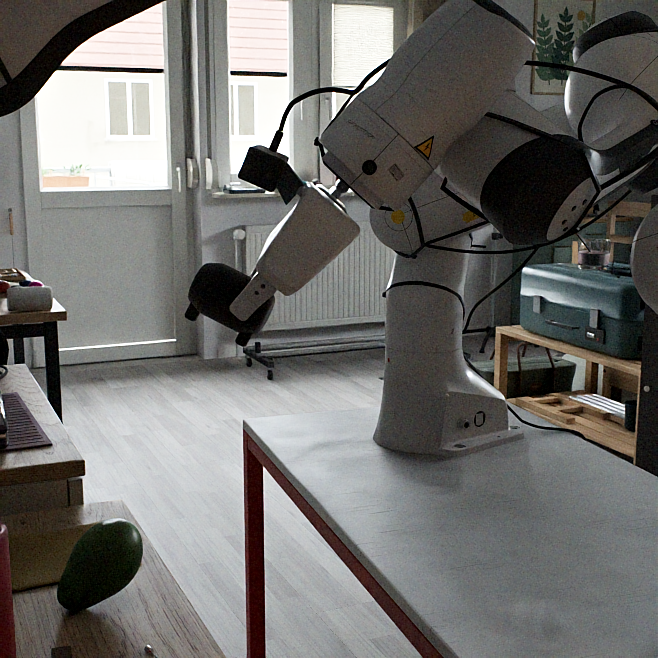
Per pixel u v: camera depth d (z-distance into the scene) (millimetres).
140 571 1025
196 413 4381
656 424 2427
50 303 2313
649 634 862
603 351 3467
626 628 873
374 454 1360
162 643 878
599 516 1134
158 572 1023
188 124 5332
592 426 3689
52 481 1219
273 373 5141
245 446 1527
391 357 1380
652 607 912
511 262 6201
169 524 3107
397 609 953
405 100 759
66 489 1228
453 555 1027
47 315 2306
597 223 5918
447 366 1363
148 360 5450
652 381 2417
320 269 724
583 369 4424
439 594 938
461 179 834
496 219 816
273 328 5503
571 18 6058
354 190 810
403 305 1350
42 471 1211
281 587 2666
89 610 940
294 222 717
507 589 949
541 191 783
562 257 5855
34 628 905
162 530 3059
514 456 1351
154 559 1055
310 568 2785
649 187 1141
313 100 5635
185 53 5259
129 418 4302
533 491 1215
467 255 1390
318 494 1205
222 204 5367
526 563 1007
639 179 1139
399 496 1198
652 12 6308
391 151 760
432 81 751
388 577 975
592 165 801
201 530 3059
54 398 2372
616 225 5978
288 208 5527
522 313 3891
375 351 5682
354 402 4566
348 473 1282
